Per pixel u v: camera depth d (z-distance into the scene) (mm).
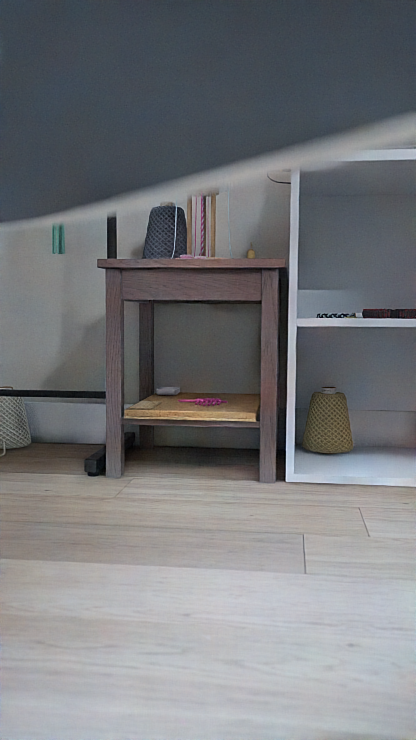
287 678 720
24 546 1128
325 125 192
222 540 1165
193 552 1104
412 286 1896
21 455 1868
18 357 2060
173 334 1998
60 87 162
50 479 1593
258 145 214
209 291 1559
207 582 977
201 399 1733
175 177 263
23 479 1591
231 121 188
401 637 815
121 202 328
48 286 2032
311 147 216
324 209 1909
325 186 1782
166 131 199
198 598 921
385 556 1092
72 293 2025
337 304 1924
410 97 168
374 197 1890
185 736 620
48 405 2044
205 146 215
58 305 2033
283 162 242
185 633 819
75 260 2017
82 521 1266
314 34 131
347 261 1912
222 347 1984
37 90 164
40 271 2032
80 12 123
